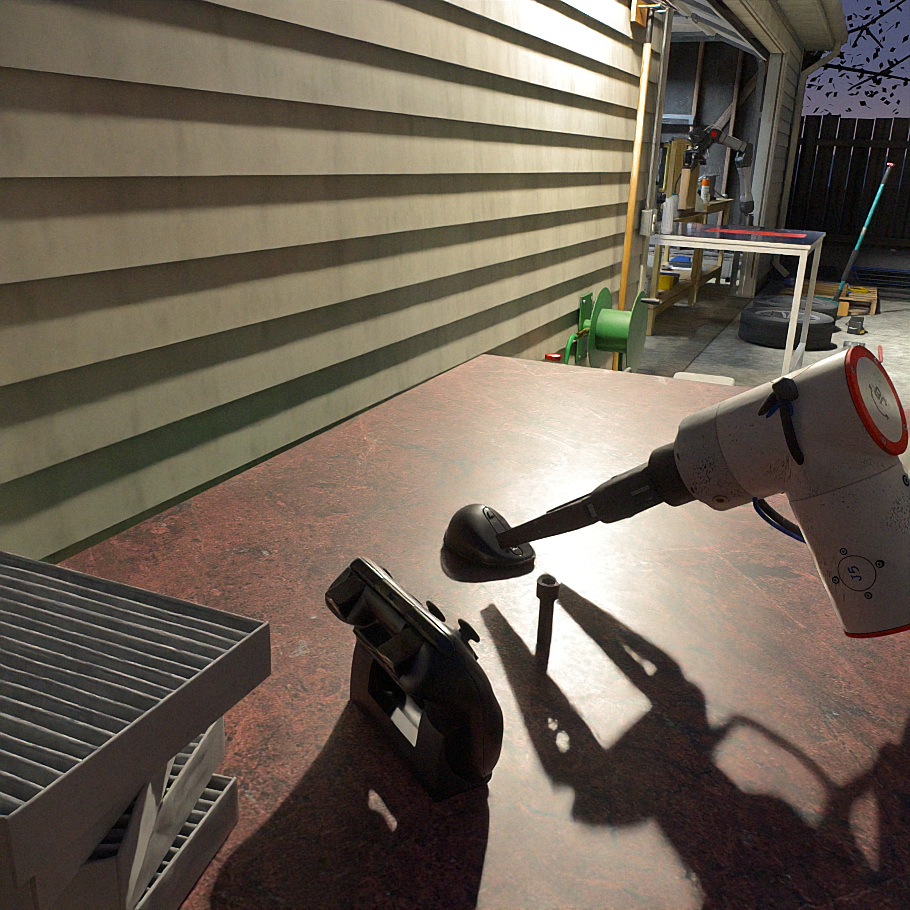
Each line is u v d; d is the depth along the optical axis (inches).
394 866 18.95
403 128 71.73
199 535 34.47
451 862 19.12
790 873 19.20
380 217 70.21
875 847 20.03
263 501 38.00
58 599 18.23
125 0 44.16
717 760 22.73
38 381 43.15
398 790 21.20
